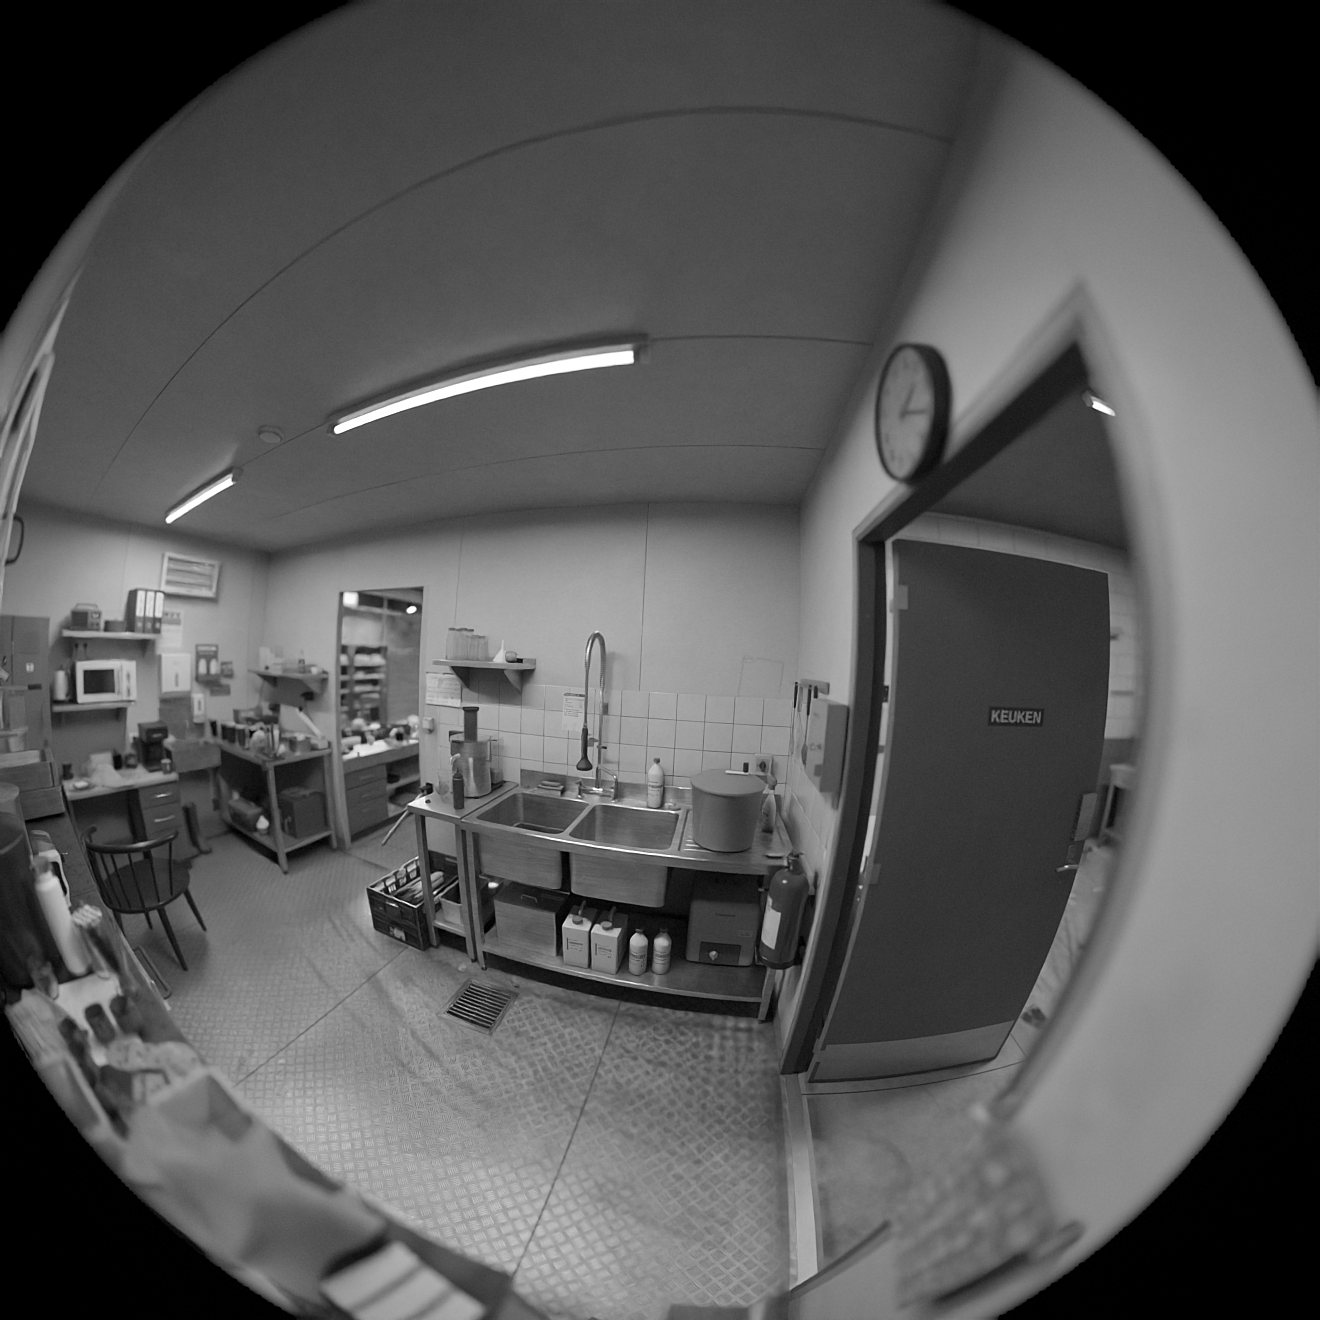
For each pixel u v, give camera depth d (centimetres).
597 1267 38.3
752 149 33.8
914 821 103.1
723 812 150.9
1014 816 96.1
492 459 159.6
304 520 211.2
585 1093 106.9
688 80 21.3
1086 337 19.6
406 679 613.7
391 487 179.8
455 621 234.4
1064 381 28.5
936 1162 57.3
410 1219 19.8
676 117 28.9
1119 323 14.3
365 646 740.3
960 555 99.1
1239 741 9.8
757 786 154.7
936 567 100.8
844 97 19.1
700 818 157.5
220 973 104.6
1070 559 273.7
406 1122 77.4
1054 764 93.0
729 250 58.2
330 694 258.4
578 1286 30.9
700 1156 80.6
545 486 191.1
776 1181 67.5
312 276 49.7
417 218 44.4
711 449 149.0
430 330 79.1
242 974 111.7
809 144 30.4
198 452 102.7
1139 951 14.7
